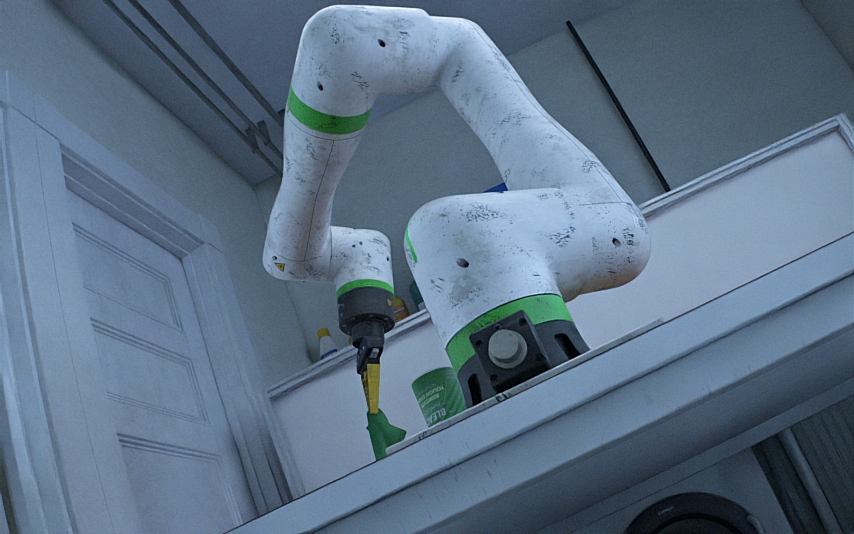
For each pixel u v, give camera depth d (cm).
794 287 59.7
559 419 61.0
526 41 316.7
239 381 225.6
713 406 102.4
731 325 59.7
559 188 86.8
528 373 65.8
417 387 102.8
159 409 186.6
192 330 225.1
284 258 122.2
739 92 300.8
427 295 75.6
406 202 311.4
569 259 79.4
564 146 89.8
